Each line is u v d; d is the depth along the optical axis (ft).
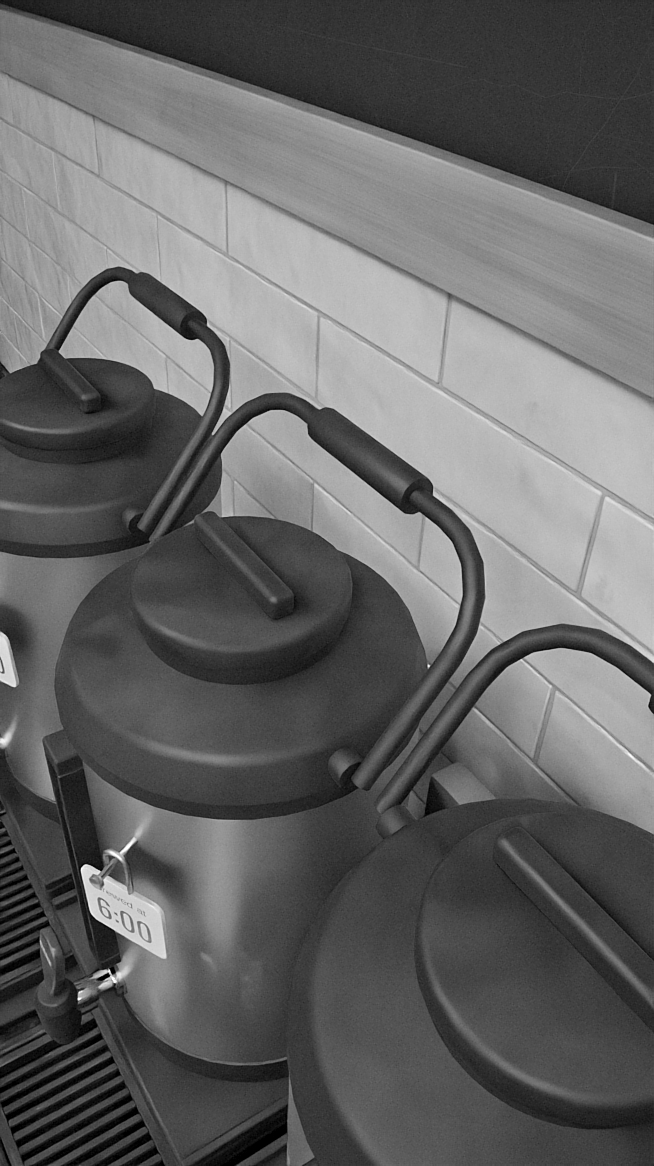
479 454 2.043
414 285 2.048
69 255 3.945
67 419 2.072
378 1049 1.096
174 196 2.917
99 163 3.353
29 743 2.489
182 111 2.613
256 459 3.005
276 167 2.293
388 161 1.925
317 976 1.183
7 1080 2.525
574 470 1.818
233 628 1.527
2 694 2.428
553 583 1.968
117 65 2.879
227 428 1.921
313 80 2.160
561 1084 0.963
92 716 1.546
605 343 1.593
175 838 1.573
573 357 1.668
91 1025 2.704
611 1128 1.014
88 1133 2.429
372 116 2.023
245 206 2.562
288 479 2.858
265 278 2.606
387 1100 1.052
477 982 1.051
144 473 2.119
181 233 2.958
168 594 1.590
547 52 1.575
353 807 1.610
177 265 3.059
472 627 1.425
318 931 1.246
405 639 1.709
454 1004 1.031
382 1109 1.046
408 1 1.815
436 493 2.230
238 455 3.113
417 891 1.264
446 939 1.094
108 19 2.980
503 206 1.692
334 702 1.560
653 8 1.381
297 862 1.624
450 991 1.043
